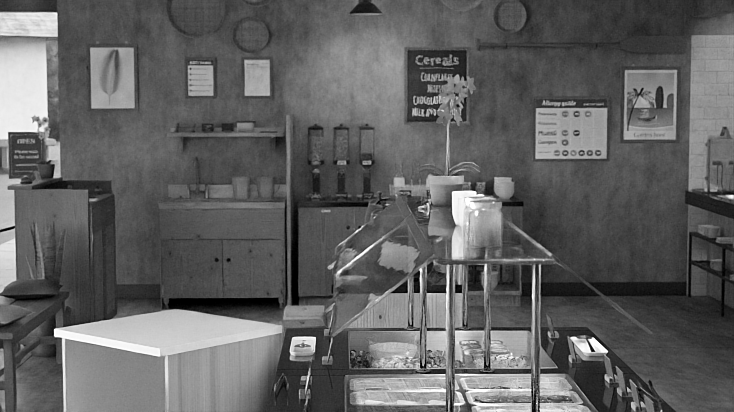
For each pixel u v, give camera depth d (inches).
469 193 148.25
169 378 182.33
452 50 437.47
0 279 488.12
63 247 350.09
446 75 438.15
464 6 436.33
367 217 267.85
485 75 438.71
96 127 437.84
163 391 212.05
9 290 322.74
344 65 437.57
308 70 437.49
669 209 443.75
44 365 334.02
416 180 441.33
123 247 441.47
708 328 384.74
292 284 430.50
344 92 438.34
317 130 439.27
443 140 440.33
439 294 237.89
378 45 437.20
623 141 440.53
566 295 445.65
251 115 438.44
